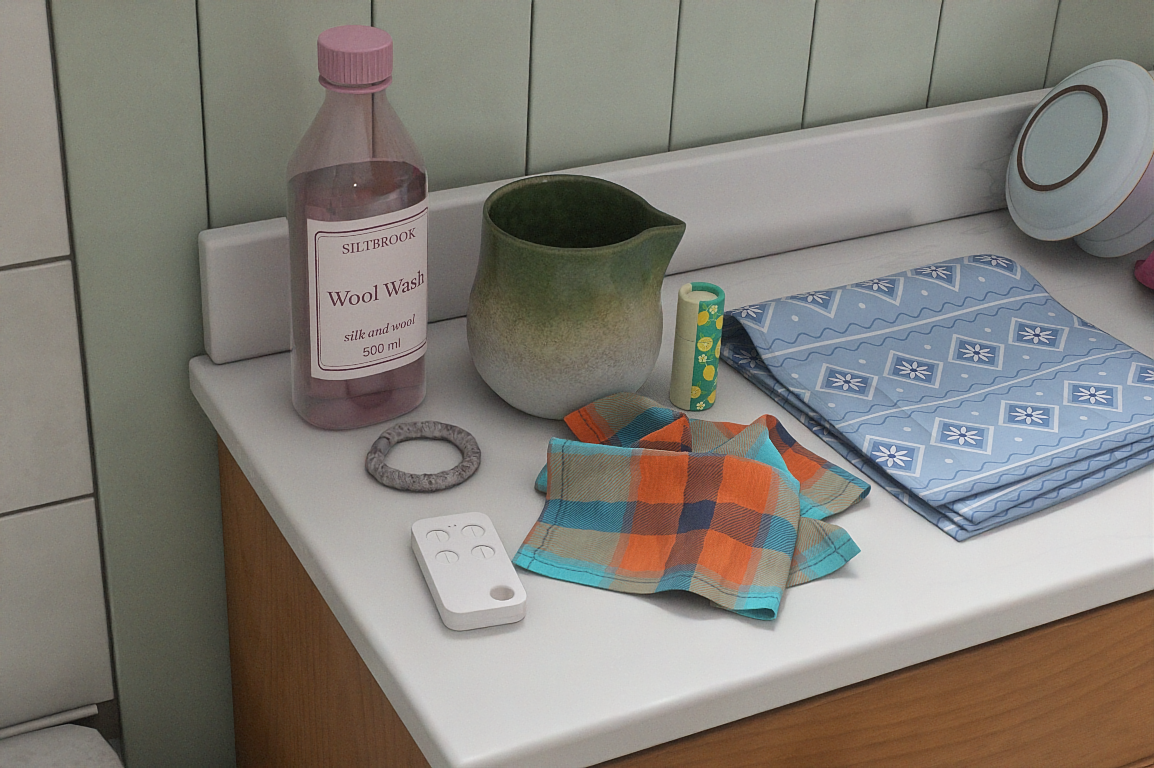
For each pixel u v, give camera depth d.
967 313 1.125
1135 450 1.011
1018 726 0.997
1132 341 1.131
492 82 1.084
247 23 0.998
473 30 1.062
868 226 1.230
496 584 0.880
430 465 0.982
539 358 0.988
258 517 1.054
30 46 0.955
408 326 0.994
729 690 0.844
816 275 1.186
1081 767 1.043
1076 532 0.957
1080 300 1.173
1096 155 1.156
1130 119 1.151
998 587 0.914
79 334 1.047
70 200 1.003
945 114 1.220
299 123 1.040
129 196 1.015
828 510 0.957
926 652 0.895
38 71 0.963
